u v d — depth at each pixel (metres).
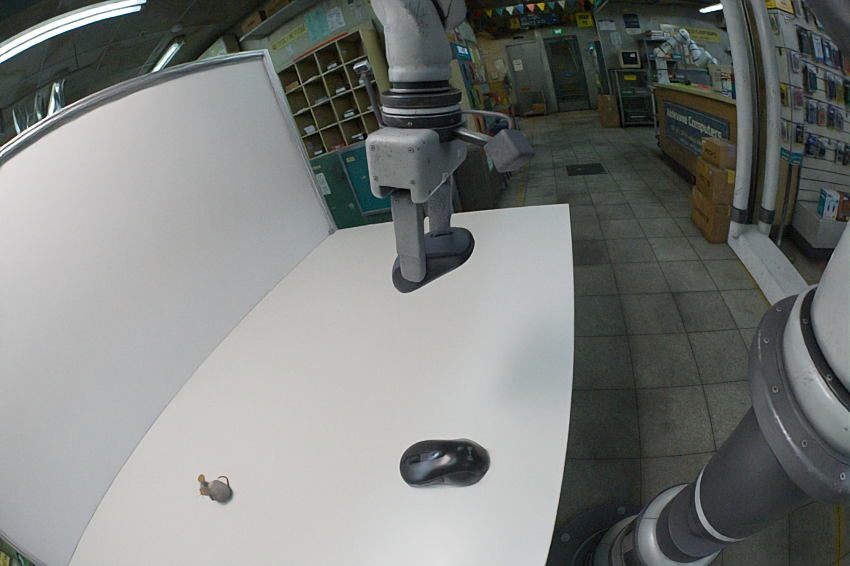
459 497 0.338
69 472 0.312
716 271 1.365
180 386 0.668
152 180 0.591
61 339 0.373
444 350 0.558
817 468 0.054
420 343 0.589
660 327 1.240
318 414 0.506
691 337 1.127
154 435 0.537
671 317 1.258
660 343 1.174
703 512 0.177
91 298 0.455
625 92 4.256
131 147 0.516
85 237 0.435
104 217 0.478
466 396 0.465
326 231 1.235
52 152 0.309
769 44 0.109
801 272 1.048
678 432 0.842
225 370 0.683
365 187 2.498
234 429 0.515
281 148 1.000
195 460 0.461
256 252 0.931
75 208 0.400
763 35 0.109
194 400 0.615
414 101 0.203
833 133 0.677
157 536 0.313
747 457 0.133
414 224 0.260
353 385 0.545
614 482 0.809
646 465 0.806
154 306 0.618
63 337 0.378
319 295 0.853
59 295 0.374
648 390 1.028
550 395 0.422
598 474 0.853
